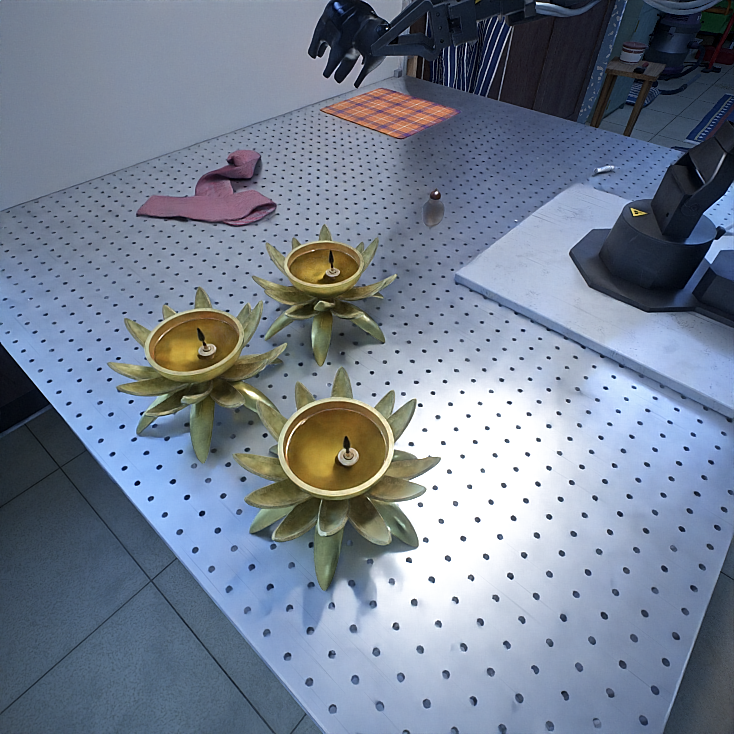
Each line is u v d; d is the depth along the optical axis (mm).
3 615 1090
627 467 494
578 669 377
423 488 370
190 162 980
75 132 859
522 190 918
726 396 543
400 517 426
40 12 741
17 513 1261
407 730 342
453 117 1181
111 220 817
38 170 845
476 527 447
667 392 567
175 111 975
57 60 787
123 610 1102
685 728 966
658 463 498
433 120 1160
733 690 1012
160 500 460
